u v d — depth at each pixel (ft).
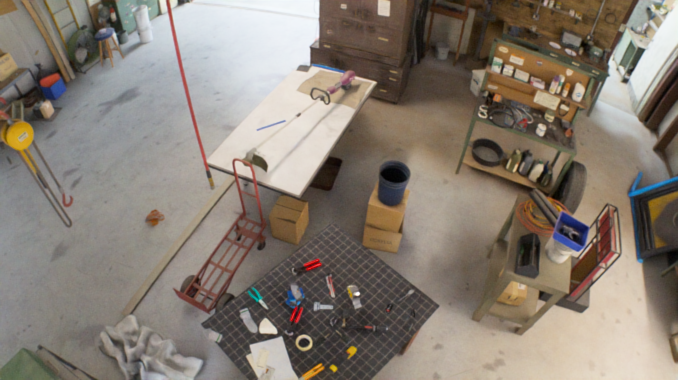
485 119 12.538
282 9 24.849
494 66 12.353
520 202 10.148
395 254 12.402
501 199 14.050
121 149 15.364
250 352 7.602
